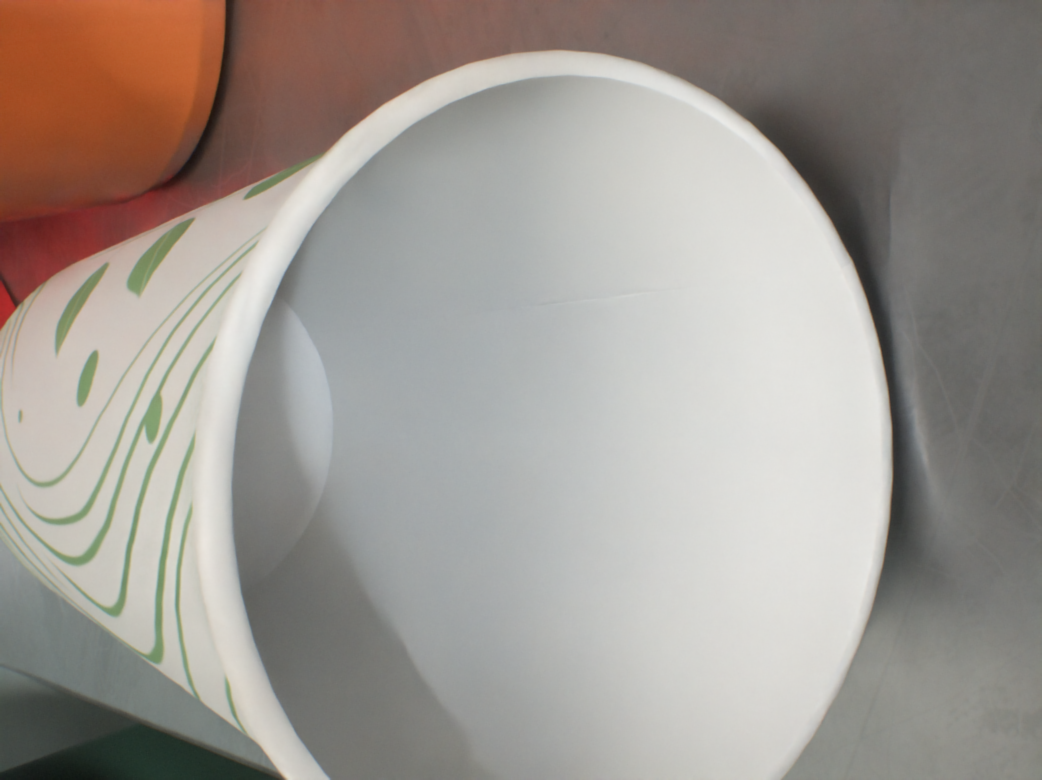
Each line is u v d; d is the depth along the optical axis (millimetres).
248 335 150
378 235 234
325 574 256
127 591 185
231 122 279
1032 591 185
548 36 222
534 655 217
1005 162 177
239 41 273
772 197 186
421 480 252
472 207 216
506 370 237
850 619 190
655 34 209
